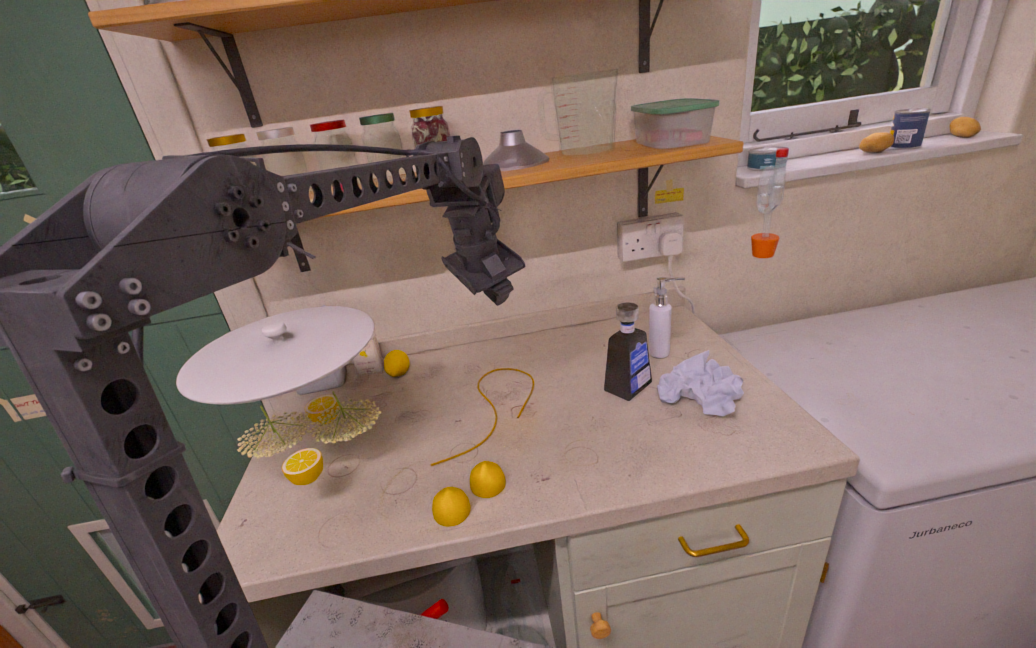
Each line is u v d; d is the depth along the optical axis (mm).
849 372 998
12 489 1219
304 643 591
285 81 914
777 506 772
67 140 906
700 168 1104
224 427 1226
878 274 1303
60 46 844
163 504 263
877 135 1134
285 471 712
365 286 1114
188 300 247
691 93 1028
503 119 998
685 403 896
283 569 681
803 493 767
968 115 1243
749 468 740
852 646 950
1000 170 1215
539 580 1443
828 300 1317
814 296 1305
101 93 882
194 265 249
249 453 750
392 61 924
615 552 766
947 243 1291
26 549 1303
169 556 267
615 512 709
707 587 855
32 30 829
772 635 958
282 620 885
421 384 1063
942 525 811
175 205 239
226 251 267
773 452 763
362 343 699
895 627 941
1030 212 1284
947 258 1312
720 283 1245
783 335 1153
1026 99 1140
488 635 573
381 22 894
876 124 1241
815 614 970
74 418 231
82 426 231
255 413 1221
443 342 1190
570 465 792
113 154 927
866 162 1121
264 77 906
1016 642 1045
